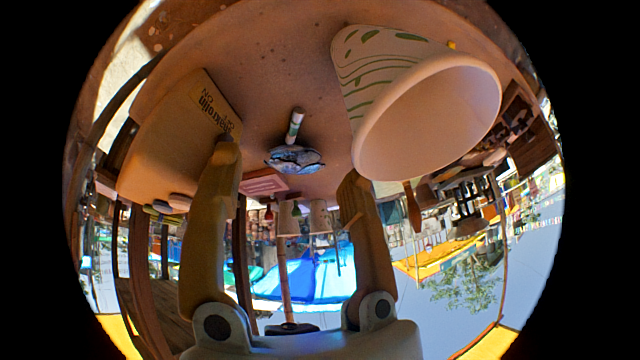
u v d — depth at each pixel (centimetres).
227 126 11.0
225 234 462.3
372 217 8.4
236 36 5.9
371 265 6.2
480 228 25.3
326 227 43.5
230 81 9.7
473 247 203.5
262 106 13.4
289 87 11.8
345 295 270.3
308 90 12.4
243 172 25.8
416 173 7.6
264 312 521.0
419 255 366.2
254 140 18.3
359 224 8.3
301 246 1074.1
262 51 7.8
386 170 7.8
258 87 11.1
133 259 6.9
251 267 452.2
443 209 308.7
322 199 48.2
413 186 45.2
